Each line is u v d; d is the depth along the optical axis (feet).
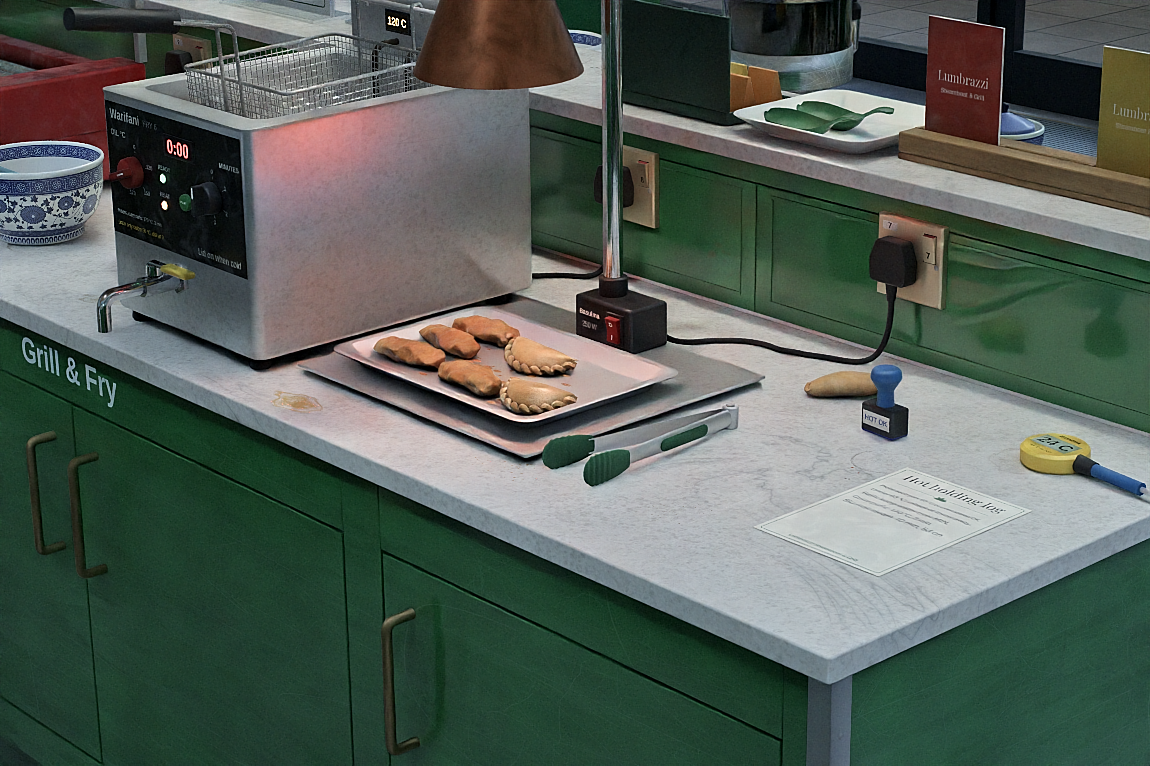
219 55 8.504
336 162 8.331
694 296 9.137
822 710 6.329
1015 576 6.695
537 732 7.315
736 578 6.688
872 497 7.227
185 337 8.743
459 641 7.514
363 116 8.362
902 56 24.614
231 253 8.275
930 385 8.172
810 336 8.680
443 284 8.798
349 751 8.153
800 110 8.929
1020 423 7.818
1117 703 7.276
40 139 10.410
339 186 8.365
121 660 9.244
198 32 11.299
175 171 8.424
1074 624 7.007
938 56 8.338
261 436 8.108
